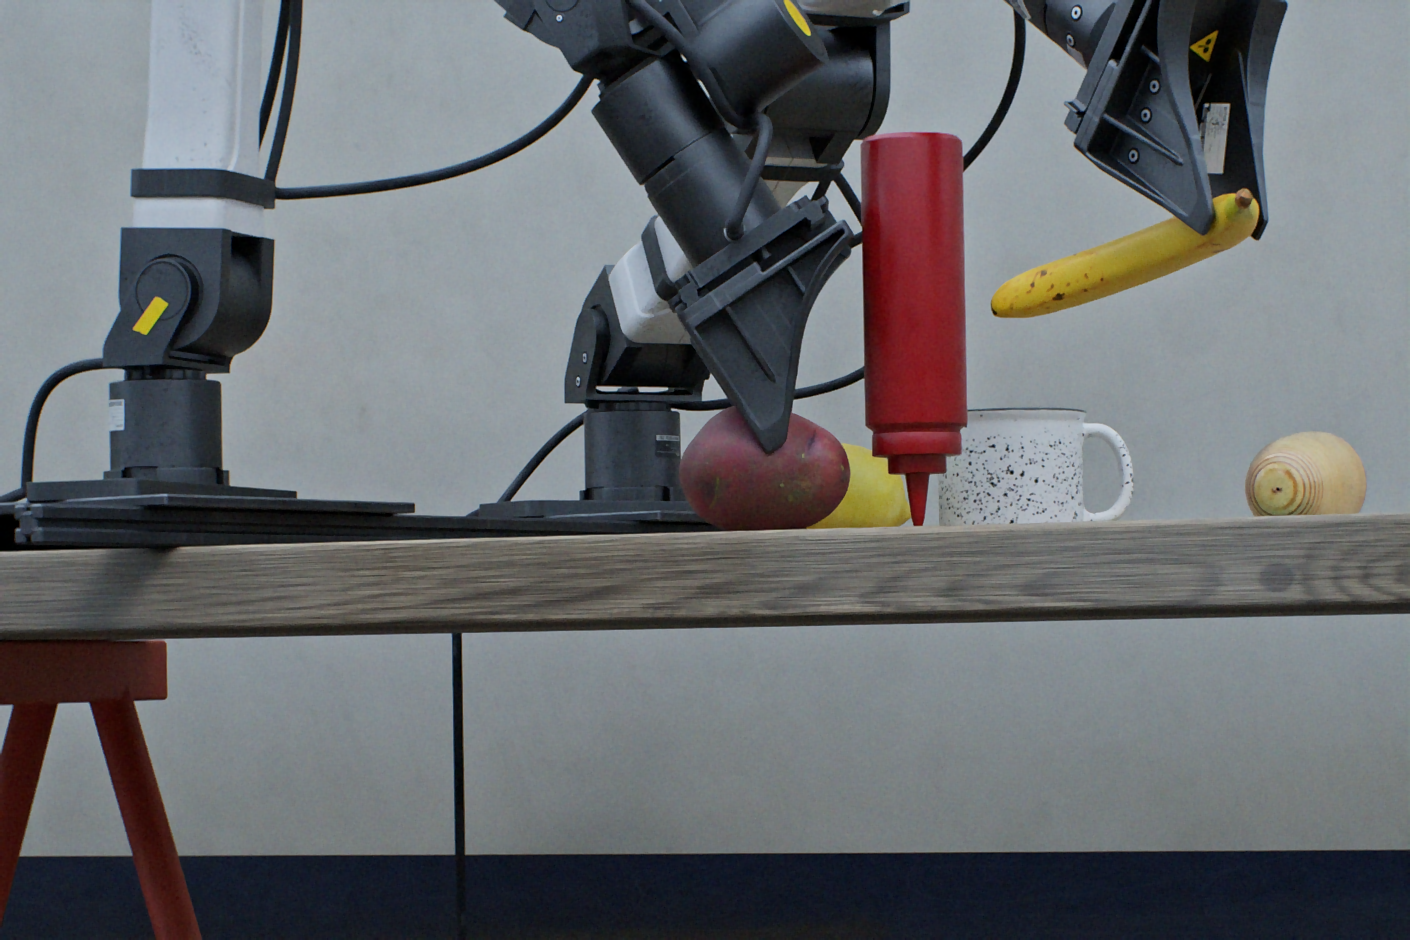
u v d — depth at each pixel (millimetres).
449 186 2766
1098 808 2777
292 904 2967
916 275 2054
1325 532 1875
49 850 2998
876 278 2063
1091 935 2825
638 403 2491
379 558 2029
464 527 2252
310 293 2807
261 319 2182
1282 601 1882
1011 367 2690
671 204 2063
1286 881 2772
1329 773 2729
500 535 2283
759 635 2786
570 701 2838
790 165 2315
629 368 2464
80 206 2844
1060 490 2278
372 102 2774
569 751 2853
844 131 2292
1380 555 1867
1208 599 1893
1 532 2161
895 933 2858
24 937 3042
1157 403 2672
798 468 2053
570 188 2743
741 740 2817
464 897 2595
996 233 2675
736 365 2042
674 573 1978
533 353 2771
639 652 2812
